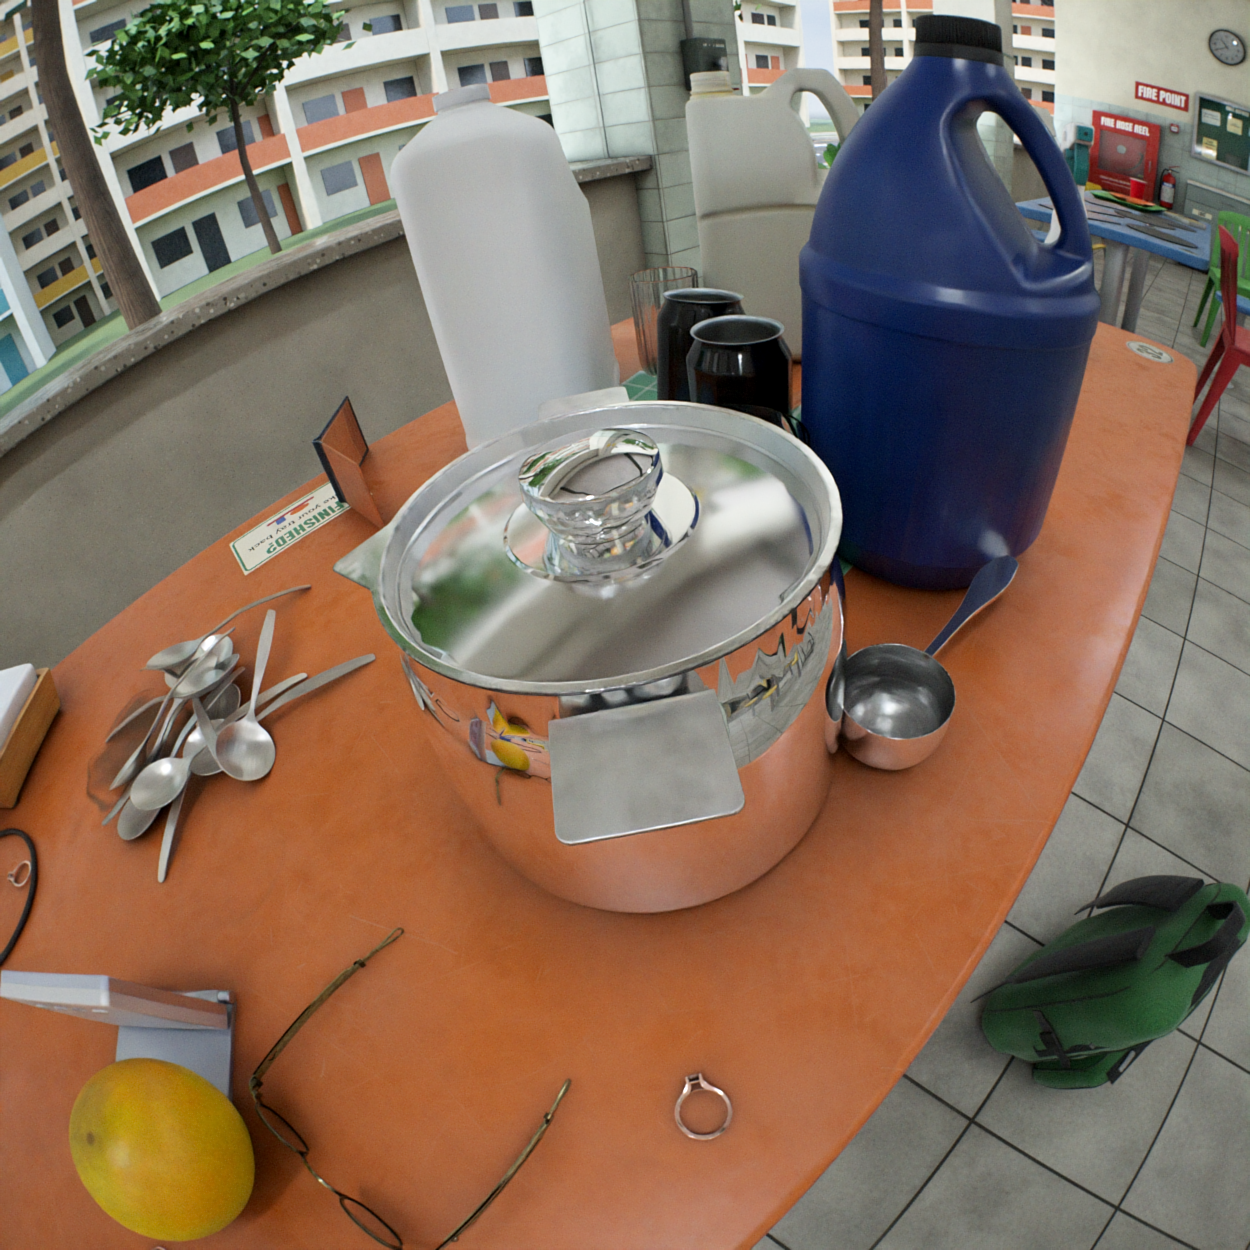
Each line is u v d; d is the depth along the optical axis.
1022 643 0.315
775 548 0.182
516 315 0.408
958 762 0.272
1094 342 0.616
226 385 1.059
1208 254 1.201
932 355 0.238
